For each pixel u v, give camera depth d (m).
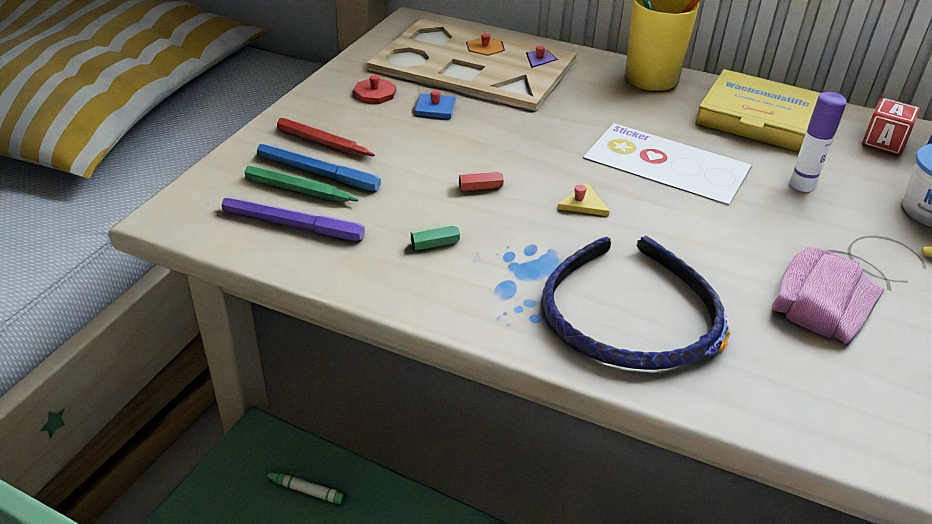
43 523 0.455
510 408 1.290
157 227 0.734
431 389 1.314
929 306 0.688
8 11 1.213
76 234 0.962
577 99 0.939
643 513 1.153
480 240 0.735
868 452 0.569
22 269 0.912
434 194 0.787
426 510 0.792
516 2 1.253
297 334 1.398
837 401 0.604
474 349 0.632
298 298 0.674
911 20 0.957
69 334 0.934
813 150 0.782
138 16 1.212
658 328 0.656
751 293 0.693
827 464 0.560
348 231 0.718
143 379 1.040
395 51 1.001
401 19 1.090
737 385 0.613
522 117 0.904
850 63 1.015
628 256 0.725
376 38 1.043
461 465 1.205
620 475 1.201
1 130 1.036
